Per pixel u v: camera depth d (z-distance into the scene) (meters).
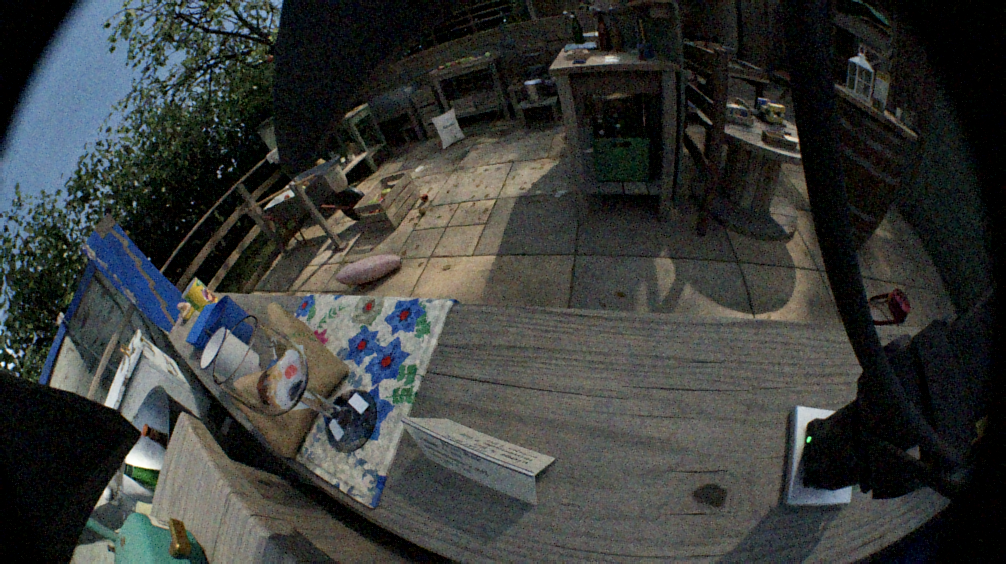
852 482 0.058
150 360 0.443
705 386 0.190
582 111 1.946
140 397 0.396
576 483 0.183
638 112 1.784
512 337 0.277
